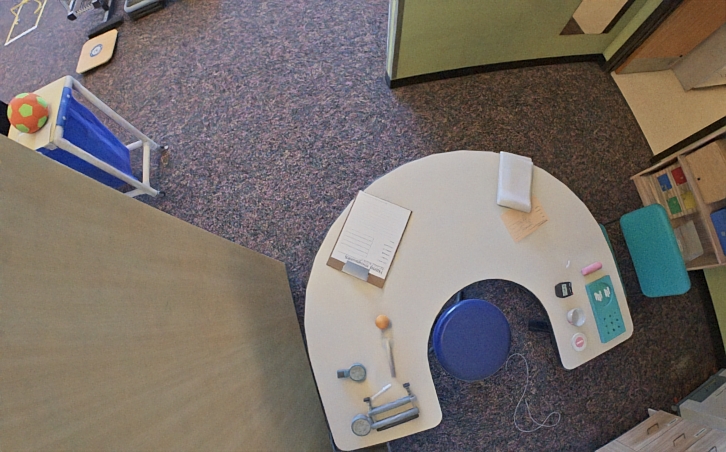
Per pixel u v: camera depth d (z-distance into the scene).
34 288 0.299
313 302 1.104
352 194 1.982
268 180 2.002
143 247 0.583
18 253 0.286
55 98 1.092
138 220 0.586
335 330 1.080
